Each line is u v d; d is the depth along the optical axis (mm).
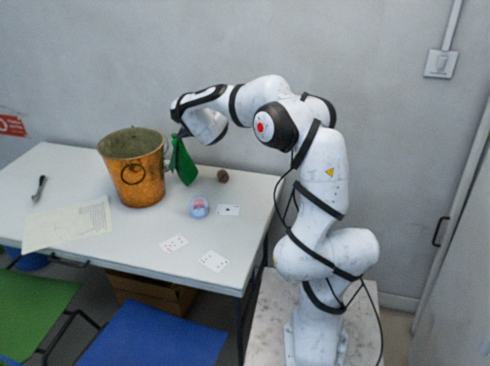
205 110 1174
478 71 1249
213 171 1682
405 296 1916
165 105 1647
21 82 1787
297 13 1294
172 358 1297
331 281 955
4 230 1393
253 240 1337
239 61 1446
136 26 1475
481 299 999
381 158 1519
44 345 1834
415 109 1373
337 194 844
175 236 1356
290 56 1384
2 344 1345
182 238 1347
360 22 1259
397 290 1907
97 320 1940
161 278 1256
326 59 1356
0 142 2065
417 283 1846
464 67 1253
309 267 876
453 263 1275
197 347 1323
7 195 1561
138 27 1475
